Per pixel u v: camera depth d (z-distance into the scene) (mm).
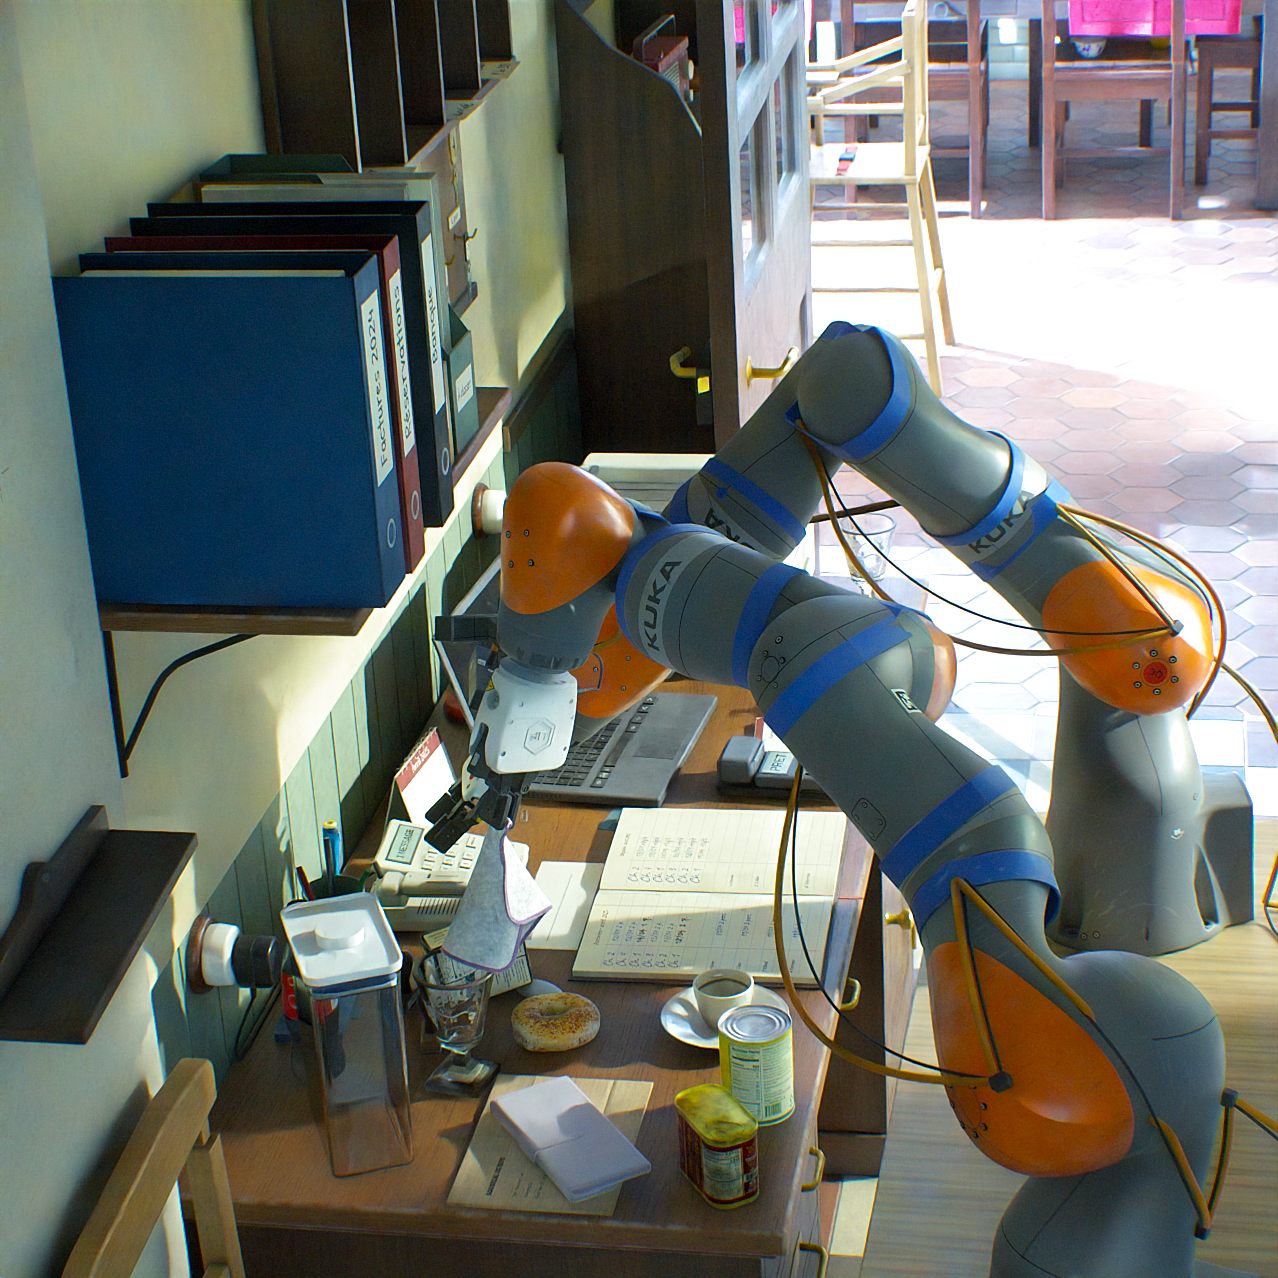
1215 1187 2383
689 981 3188
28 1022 2287
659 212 4627
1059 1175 2311
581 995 3179
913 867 2417
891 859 2432
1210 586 3124
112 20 2681
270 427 2531
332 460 2533
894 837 2433
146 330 2514
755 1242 2755
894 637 2503
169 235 2687
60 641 2453
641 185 4614
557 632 2806
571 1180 2802
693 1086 2994
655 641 2659
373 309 2519
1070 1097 2261
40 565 2405
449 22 3650
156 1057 2714
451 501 2797
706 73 4044
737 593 2617
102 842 2524
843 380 2961
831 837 3468
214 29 2966
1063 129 9106
